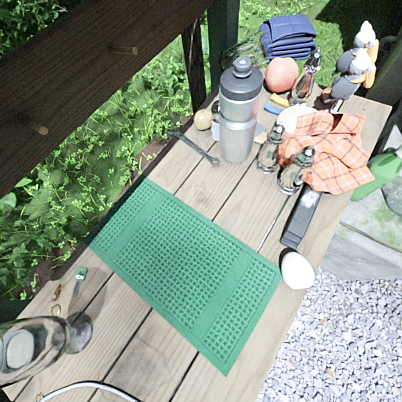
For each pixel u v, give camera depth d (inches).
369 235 27.34
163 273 15.18
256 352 12.67
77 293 15.41
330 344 37.60
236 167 18.31
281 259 14.73
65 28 10.55
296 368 37.17
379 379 34.93
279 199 16.59
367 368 35.99
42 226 54.92
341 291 40.85
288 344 38.24
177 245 15.93
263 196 16.86
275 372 37.07
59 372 13.46
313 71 16.69
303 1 84.55
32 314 15.17
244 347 12.85
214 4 18.60
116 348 13.65
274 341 12.79
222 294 14.13
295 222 14.72
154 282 14.99
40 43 10.03
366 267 31.20
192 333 13.38
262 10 81.28
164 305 14.26
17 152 11.53
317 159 16.76
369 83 14.93
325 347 37.59
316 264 14.32
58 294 15.53
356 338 37.64
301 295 13.65
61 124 12.76
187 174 18.60
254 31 79.92
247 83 11.99
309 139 15.49
